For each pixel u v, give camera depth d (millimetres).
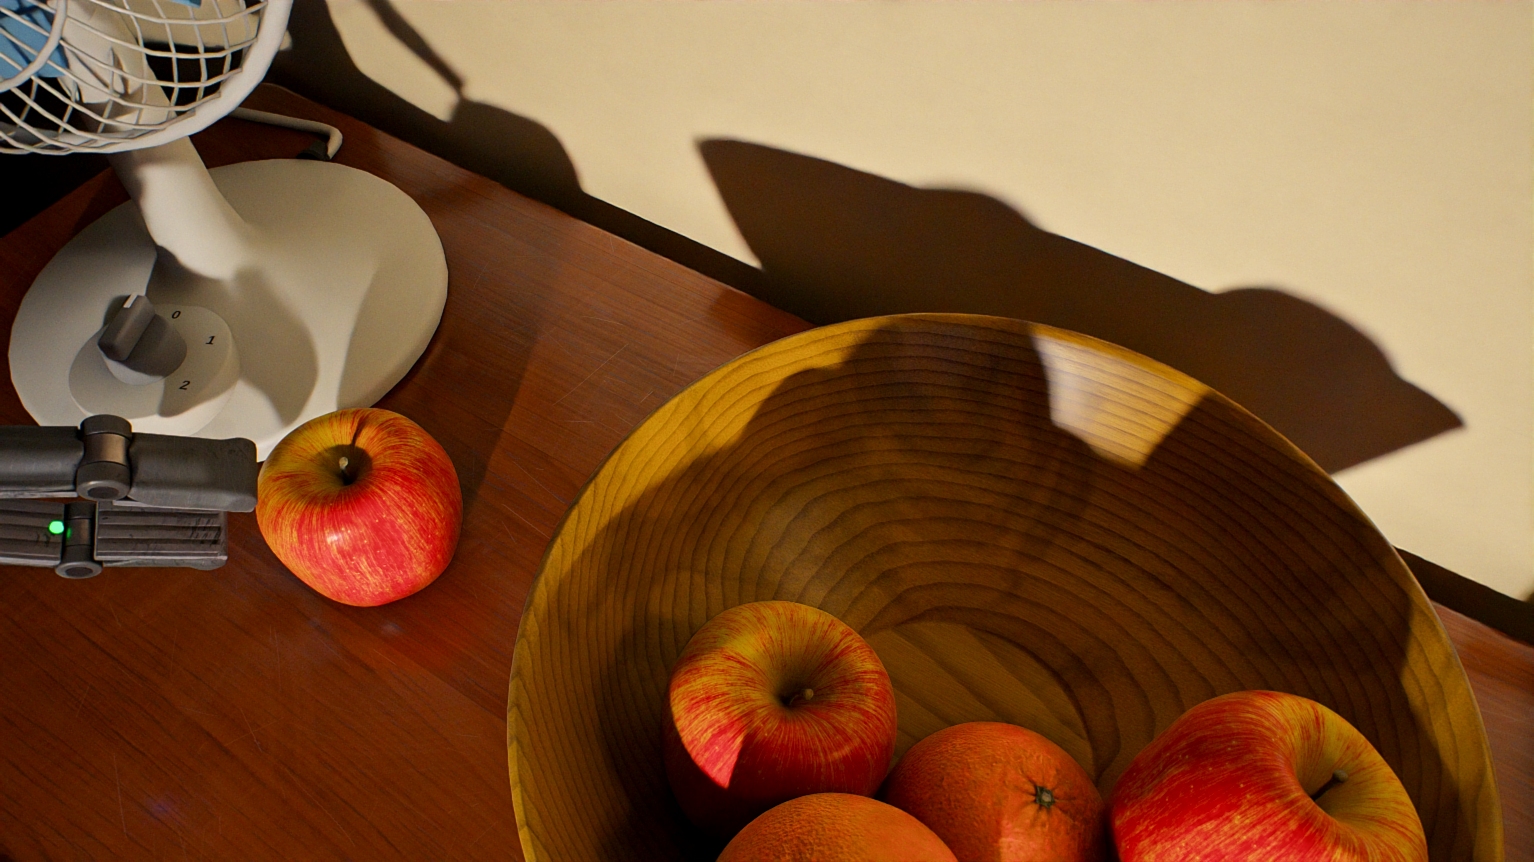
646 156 537
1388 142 332
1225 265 396
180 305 479
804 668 316
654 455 365
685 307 528
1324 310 387
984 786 296
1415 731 311
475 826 374
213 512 403
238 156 601
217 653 414
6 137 353
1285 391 423
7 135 390
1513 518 406
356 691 404
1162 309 427
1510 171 318
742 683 302
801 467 407
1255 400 434
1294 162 353
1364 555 337
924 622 411
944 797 298
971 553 411
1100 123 382
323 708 400
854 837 252
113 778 384
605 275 542
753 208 520
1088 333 458
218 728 396
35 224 566
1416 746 309
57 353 482
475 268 545
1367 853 250
